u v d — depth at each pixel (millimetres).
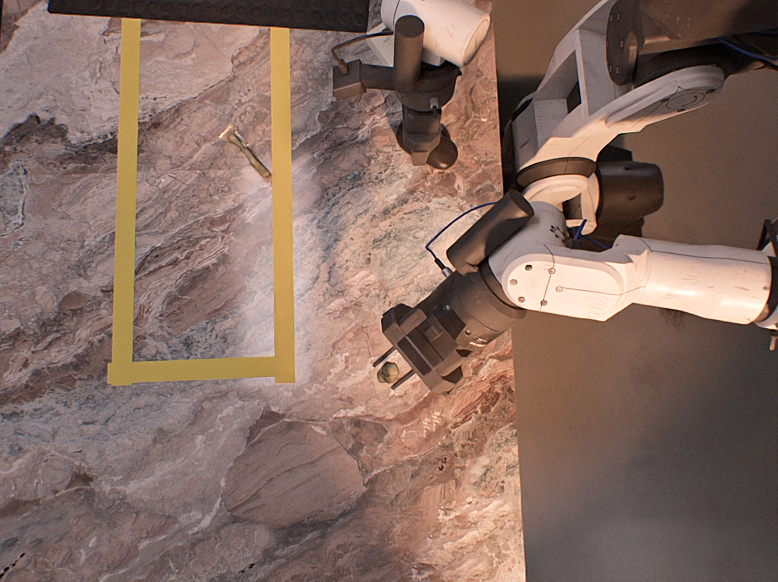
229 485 833
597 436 1547
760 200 1631
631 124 713
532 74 1689
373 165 896
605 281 478
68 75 921
